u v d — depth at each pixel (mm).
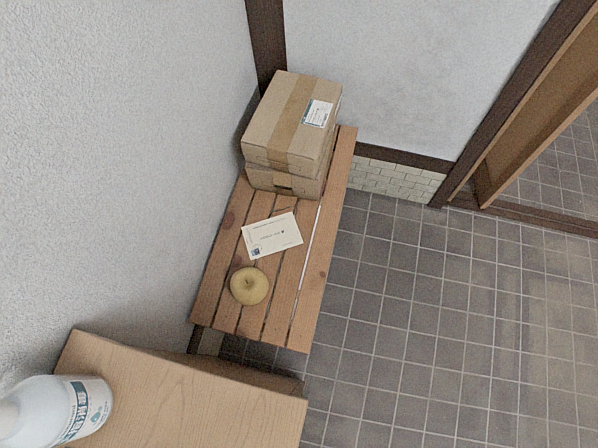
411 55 813
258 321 824
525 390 1132
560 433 1070
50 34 316
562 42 659
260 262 887
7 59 282
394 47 804
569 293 1281
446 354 1194
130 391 389
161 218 640
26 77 303
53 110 342
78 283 438
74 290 432
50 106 337
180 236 738
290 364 1185
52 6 311
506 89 807
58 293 403
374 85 935
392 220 1419
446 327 1235
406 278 1316
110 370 399
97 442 364
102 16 376
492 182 1336
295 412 384
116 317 544
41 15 303
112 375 397
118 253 522
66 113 361
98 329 499
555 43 664
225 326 818
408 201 1457
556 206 1451
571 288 1289
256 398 390
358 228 1404
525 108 1091
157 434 370
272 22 810
